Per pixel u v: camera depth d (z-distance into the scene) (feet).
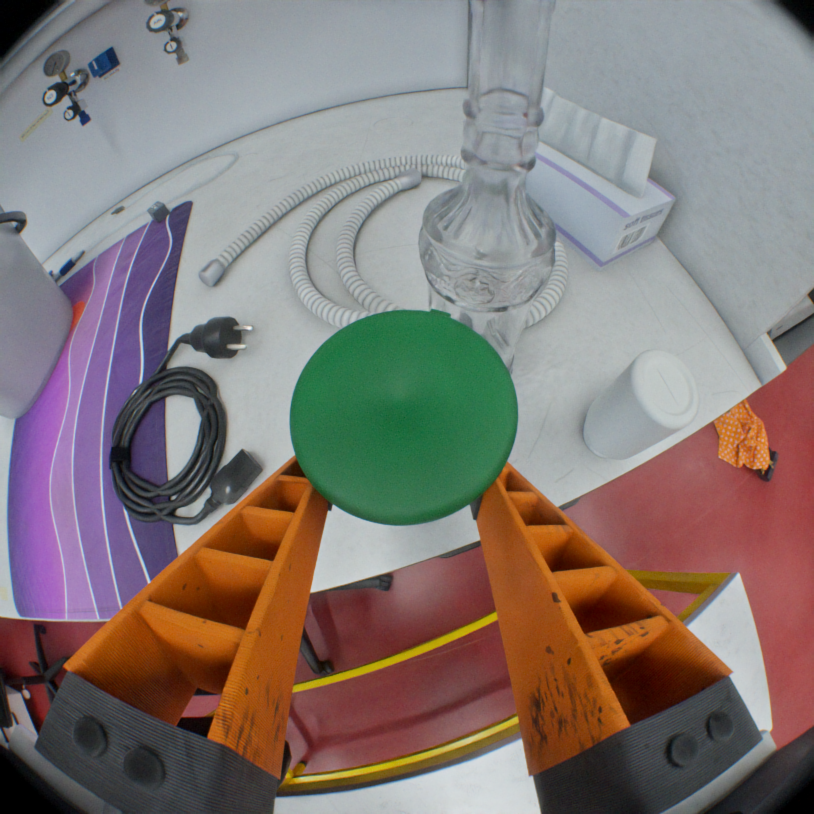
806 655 1.926
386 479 0.167
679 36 0.398
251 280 1.010
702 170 0.692
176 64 0.931
